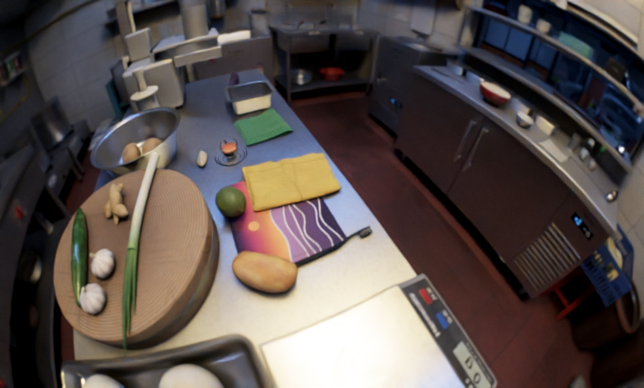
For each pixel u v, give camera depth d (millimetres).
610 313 482
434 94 1315
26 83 976
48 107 1135
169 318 268
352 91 2895
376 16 2333
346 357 215
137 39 658
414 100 1492
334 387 191
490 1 1389
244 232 450
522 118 862
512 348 840
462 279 1182
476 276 1190
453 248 1335
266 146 651
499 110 1009
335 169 593
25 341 401
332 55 2927
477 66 1512
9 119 806
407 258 1292
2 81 555
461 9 1394
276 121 719
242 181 551
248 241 436
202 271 331
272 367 204
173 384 198
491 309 1031
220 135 686
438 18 1641
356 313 252
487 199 1162
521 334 886
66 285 238
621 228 642
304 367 206
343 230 467
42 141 1213
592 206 556
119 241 323
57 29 1040
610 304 512
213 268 372
